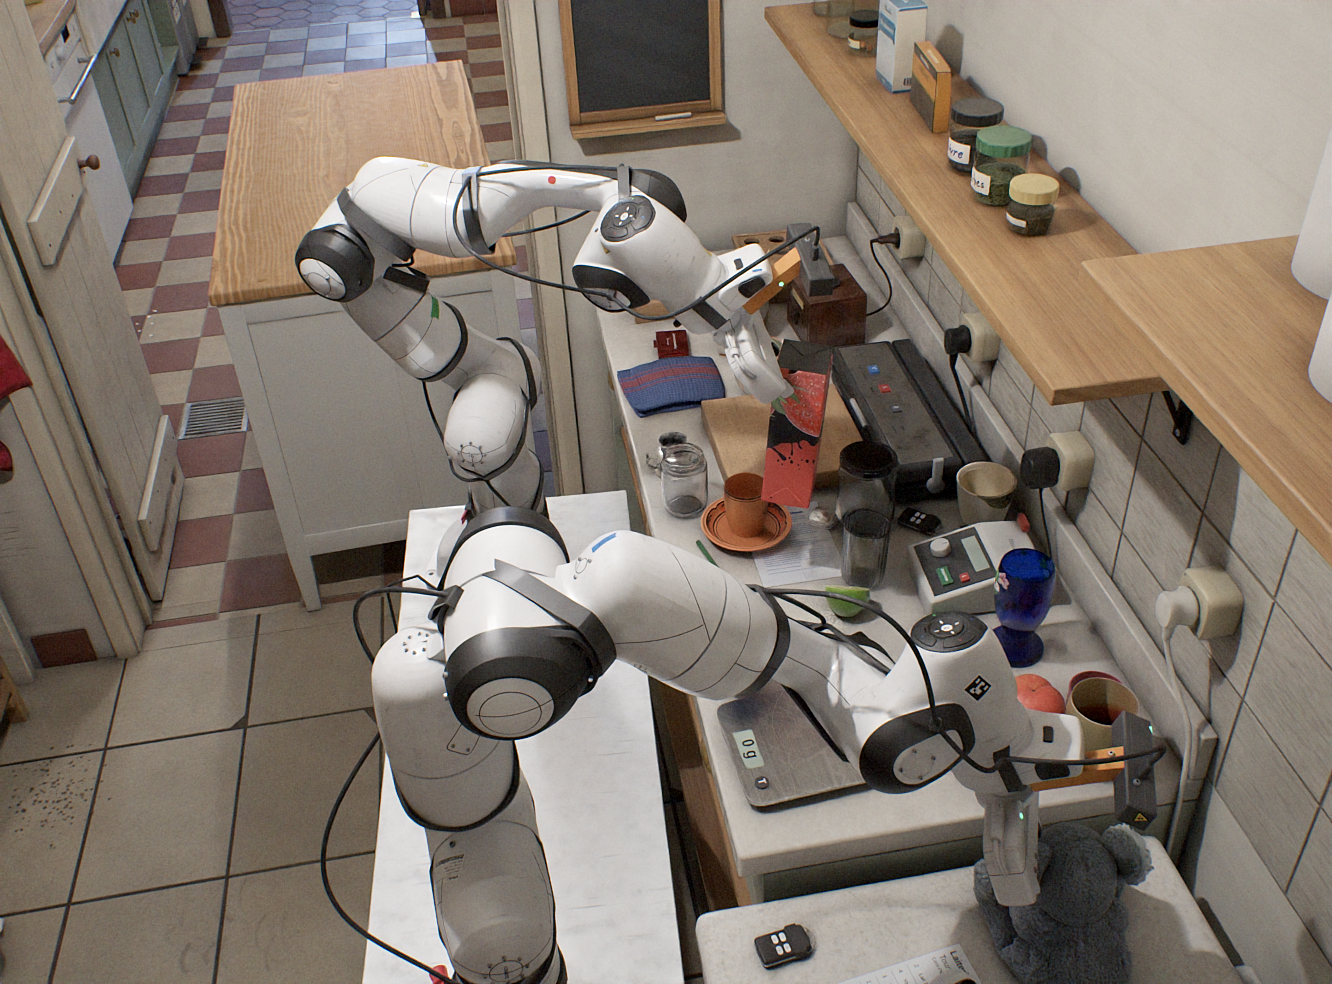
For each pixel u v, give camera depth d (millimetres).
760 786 1562
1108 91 1587
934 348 2286
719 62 2490
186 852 2637
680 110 2533
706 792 2585
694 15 2434
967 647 1188
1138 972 1430
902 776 1196
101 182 4484
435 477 3045
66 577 2943
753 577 1894
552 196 1651
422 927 1613
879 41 2010
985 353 2047
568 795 1768
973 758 1242
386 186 1627
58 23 4166
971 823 1546
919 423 2061
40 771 2822
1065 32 1679
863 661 1273
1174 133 1451
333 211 1708
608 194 1608
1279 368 913
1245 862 1516
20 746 2882
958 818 1541
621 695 1912
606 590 1045
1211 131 1378
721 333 1619
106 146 4606
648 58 2467
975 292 1509
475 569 1074
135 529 3092
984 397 2114
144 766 2822
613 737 1848
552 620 1034
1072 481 1776
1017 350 1409
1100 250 1567
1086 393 1341
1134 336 977
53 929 2506
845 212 2750
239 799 2740
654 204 1487
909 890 1521
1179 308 984
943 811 1549
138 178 5270
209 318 4389
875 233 2594
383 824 1741
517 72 2439
